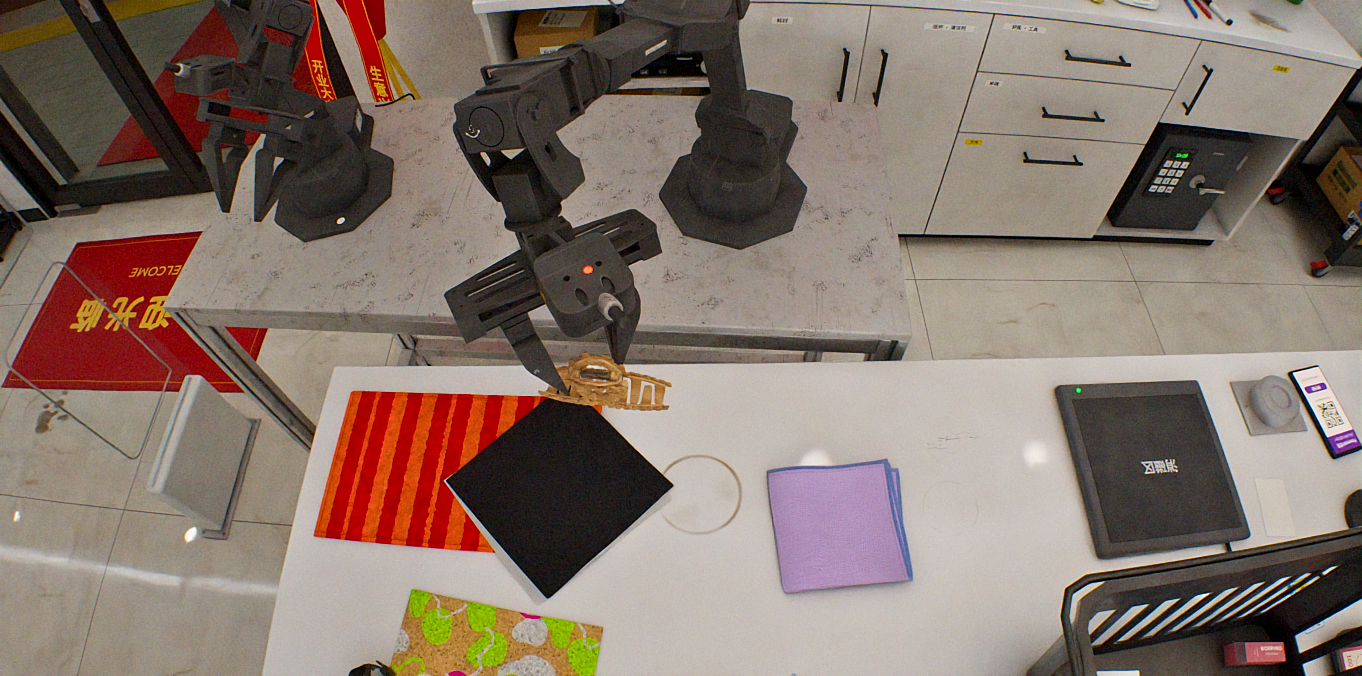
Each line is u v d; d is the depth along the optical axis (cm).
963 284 212.6
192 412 158.9
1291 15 153.9
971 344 200.3
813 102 116.5
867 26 153.2
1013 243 222.1
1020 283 212.7
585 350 184.7
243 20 83.5
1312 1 166.2
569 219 102.0
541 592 75.8
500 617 74.1
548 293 38.2
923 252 219.9
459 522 80.2
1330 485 78.9
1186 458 80.9
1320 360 90.5
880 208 102.4
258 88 60.2
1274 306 206.8
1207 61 152.3
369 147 111.7
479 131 41.2
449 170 108.8
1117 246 221.6
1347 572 57.8
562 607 75.1
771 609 74.7
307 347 203.3
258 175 61.9
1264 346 197.7
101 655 147.8
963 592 74.9
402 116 117.4
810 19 151.7
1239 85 157.2
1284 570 55.0
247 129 62.1
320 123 63.4
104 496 174.0
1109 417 84.8
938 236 222.9
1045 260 218.0
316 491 82.6
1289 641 65.2
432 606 74.6
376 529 79.5
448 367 92.7
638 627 73.9
